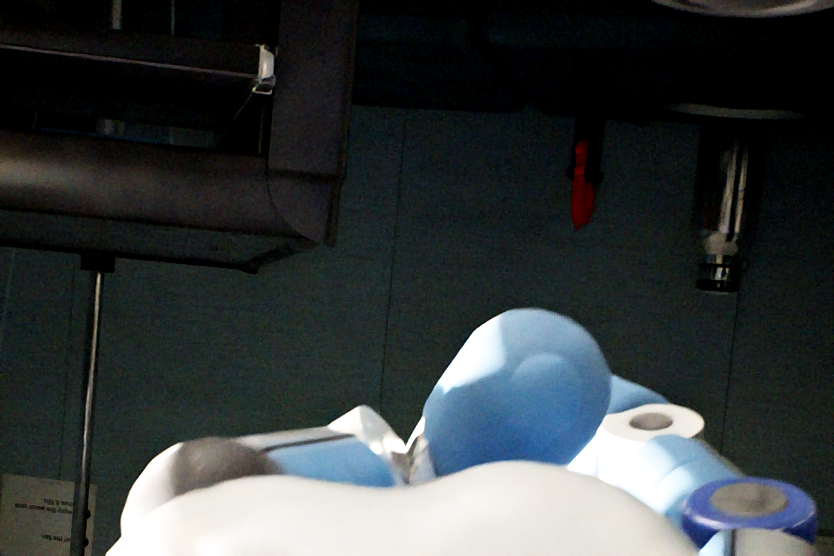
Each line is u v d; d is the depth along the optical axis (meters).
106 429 3.128
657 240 2.873
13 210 1.098
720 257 2.520
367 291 2.995
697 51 2.234
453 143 2.942
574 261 2.907
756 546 0.217
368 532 0.156
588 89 2.406
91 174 1.099
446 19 2.299
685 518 0.230
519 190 2.921
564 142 2.898
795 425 2.840
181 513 0.162
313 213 1.123
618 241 2.888
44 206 1.096
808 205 2.812
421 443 0.229
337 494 0.162
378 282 2.990
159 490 0.172
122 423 3.120
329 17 1.110
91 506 3.145
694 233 2.531
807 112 2.601
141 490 0.175
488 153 2.929
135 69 1.076
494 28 2.286
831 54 2.194
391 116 2.964
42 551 3.174
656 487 0.245
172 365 3.090
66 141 1.094
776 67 2.257
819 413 2.830
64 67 1.095
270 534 0.156
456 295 2.959
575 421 0.211
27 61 1.084
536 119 2.906
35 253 3.137
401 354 2.989
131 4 2.401
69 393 3.140
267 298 3.039
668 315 2.877
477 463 0.217
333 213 1.126
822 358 2.823
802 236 2.817
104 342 3.117
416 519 0.158
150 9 2.395
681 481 0.241
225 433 3.075
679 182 2.858
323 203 1.124
